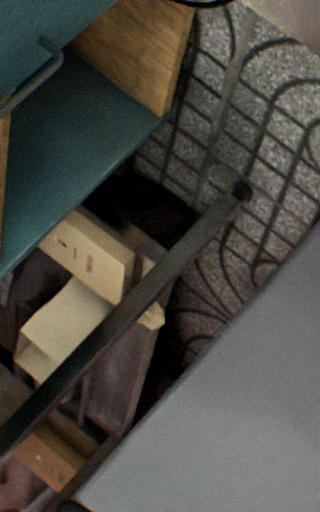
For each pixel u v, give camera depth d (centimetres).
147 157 221.4
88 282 211.3
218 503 167.1
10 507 321.6
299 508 166.9
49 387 184.1
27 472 306.3
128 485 168.5
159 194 226.9
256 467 170.6
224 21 185.8
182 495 167.7
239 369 180.4
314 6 56.5
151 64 187.4
